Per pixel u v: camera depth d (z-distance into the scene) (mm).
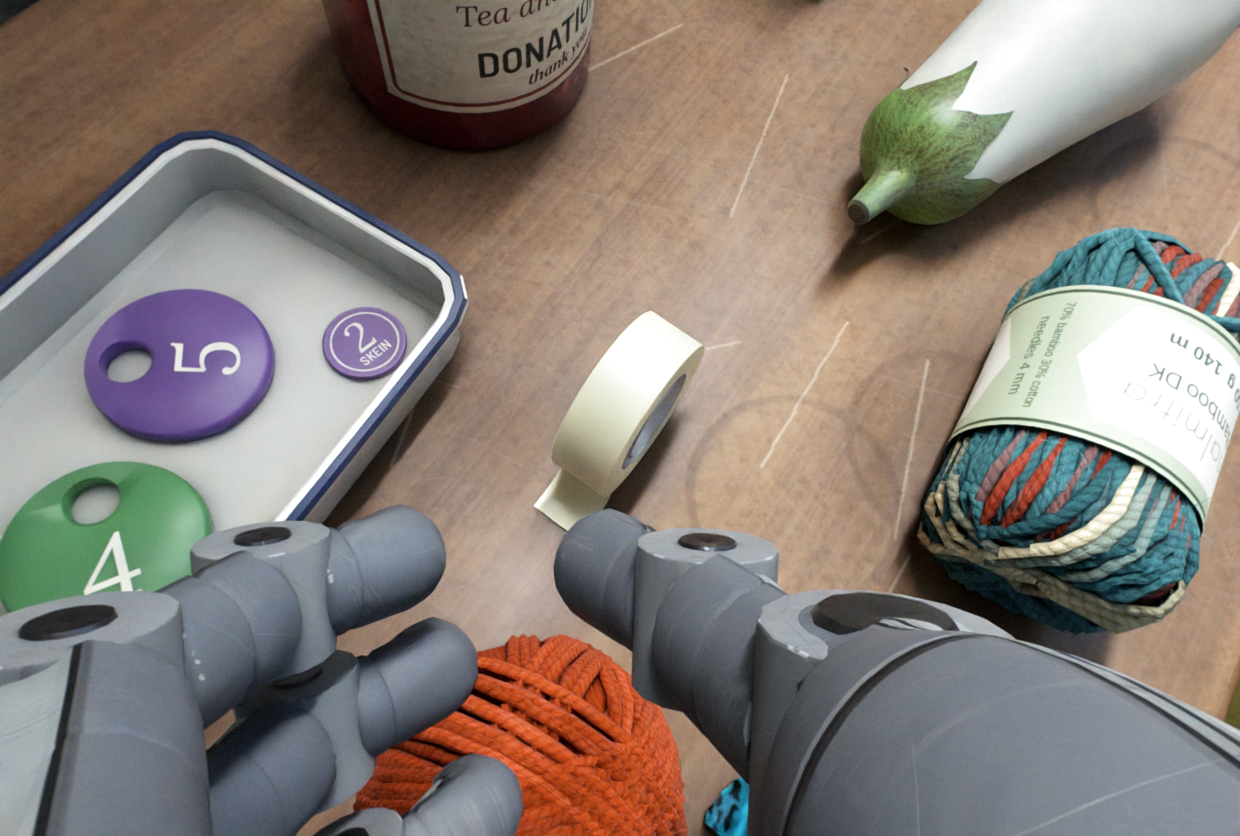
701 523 293
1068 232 356
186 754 73
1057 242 353
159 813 62
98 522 263
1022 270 346
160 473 269
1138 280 268
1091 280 275
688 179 344
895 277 339
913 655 57
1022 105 310
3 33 330
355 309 300
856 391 318
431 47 290
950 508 257
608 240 330
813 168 353
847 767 51
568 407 303
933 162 308
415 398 292
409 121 325
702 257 332
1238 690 991
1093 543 235
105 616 89
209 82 334
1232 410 262
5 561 256
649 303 322
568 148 343
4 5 352
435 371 295
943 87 309
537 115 331
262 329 290
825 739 55
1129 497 237
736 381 314
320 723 120
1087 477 241
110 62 331
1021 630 293
